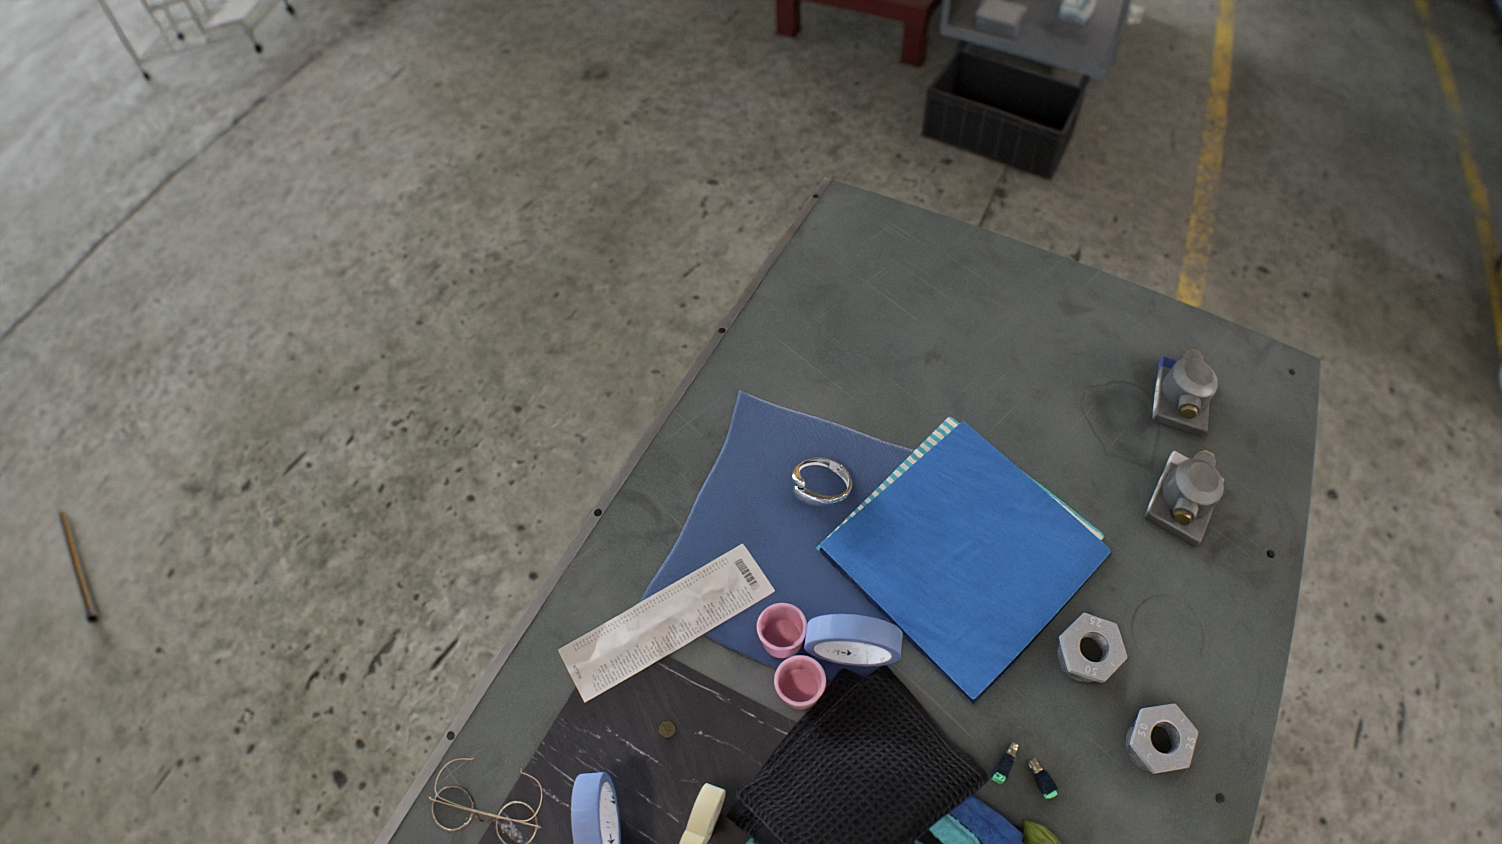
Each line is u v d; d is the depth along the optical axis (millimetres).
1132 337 959
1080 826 651
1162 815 646
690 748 726
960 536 821
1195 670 719
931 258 1057
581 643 792
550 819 693
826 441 906
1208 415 868
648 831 683
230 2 3419
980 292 1017
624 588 825
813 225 1107
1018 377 937
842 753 677
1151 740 687
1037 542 809
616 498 886
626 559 843
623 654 782
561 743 735
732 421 928
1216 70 2719
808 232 1100
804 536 842
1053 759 689
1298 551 776
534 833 680
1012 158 2375
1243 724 682
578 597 822
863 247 1076
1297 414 875
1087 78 2492
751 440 914
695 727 737
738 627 791
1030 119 2531
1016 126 2272
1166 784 661
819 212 1122
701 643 785
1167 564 786
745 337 1001
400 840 686
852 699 726
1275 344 938
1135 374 927
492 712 757
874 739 686
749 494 876
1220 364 926
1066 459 869
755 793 674
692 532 854
